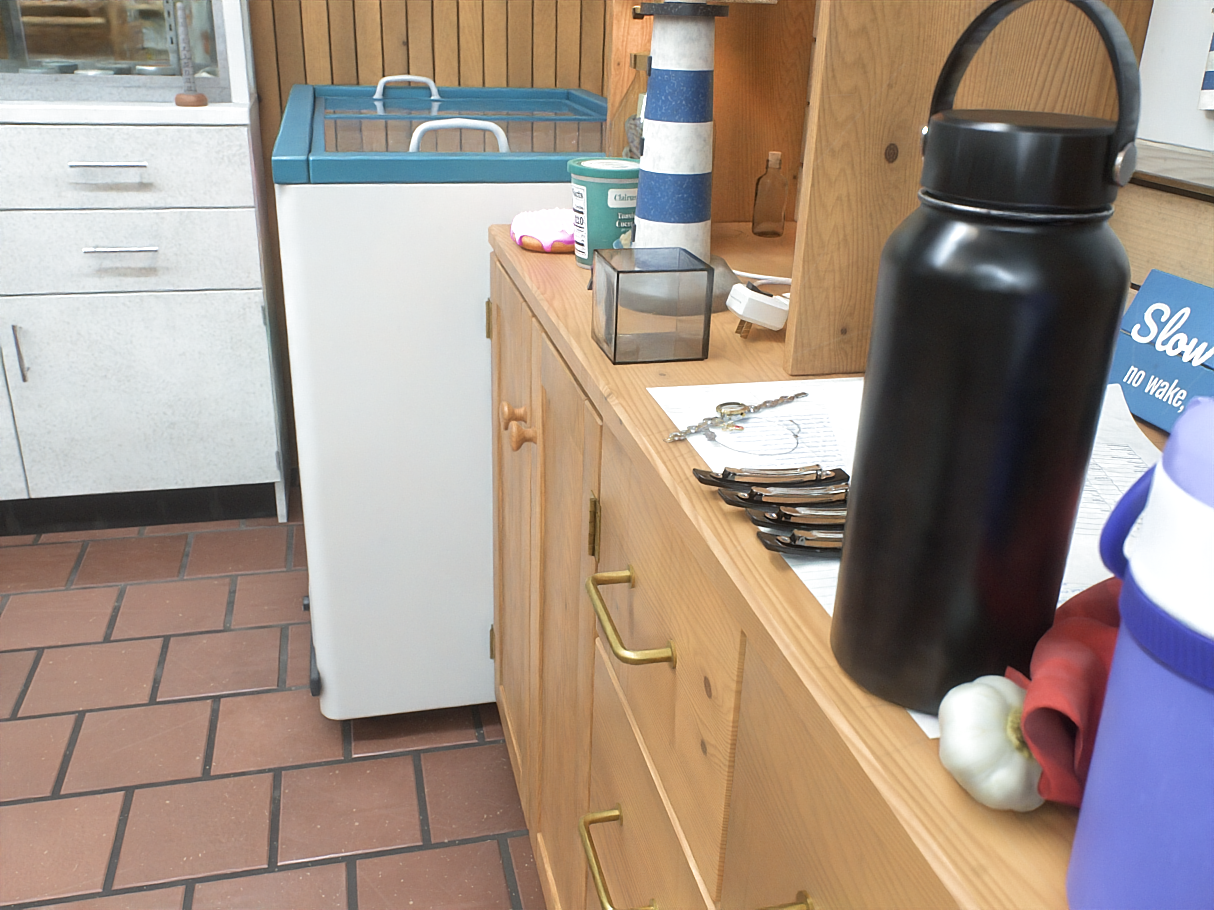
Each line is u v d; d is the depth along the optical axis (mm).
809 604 522
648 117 975
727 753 584
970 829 382
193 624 1944
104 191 1970
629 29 1290
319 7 2221
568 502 997
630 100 1324
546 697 1192
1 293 1996
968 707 387
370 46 2273
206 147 1982
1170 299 766
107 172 1959
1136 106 364
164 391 2137
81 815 1491
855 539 444
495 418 1417
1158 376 755
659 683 707
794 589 535
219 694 1758
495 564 1518
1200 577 269
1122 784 304
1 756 1598
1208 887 290
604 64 2398
